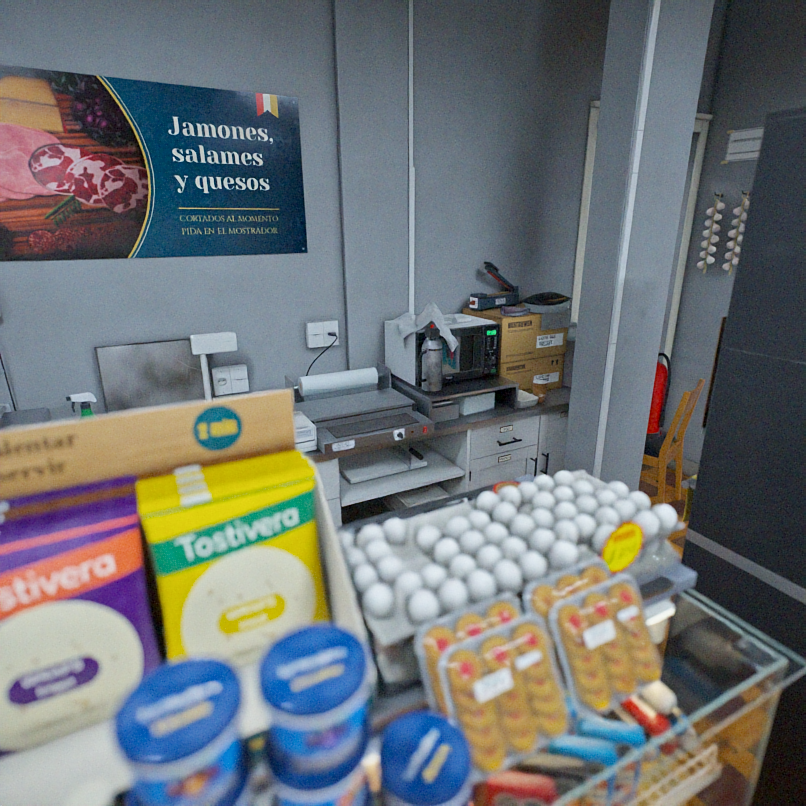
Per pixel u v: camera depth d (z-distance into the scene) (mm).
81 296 2067
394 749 584
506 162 2782
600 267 2261
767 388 1290
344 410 2291
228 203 2212
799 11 2882
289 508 765
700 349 3644
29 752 651
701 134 3364
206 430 803
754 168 3181
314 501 791
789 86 2968
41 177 1908
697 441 3767
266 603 759
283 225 2338
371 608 744
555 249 3096
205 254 2224
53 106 1870
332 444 2064
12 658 624
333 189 2402
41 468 714
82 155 1944
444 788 544
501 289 2994
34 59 1819
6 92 1805
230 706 451
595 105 2904
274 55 2147
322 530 816
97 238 2034
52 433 710
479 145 2682
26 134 1857
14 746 650
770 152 1210
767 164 1219
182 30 1985
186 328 2275
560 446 2791
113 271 2093
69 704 663
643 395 2502
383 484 2403
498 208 2837
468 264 2846
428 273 2748
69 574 644
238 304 2347
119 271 2102
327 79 2264
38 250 1961
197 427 795
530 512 1027
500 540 892
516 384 2531
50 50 1832
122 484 756
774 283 1242
